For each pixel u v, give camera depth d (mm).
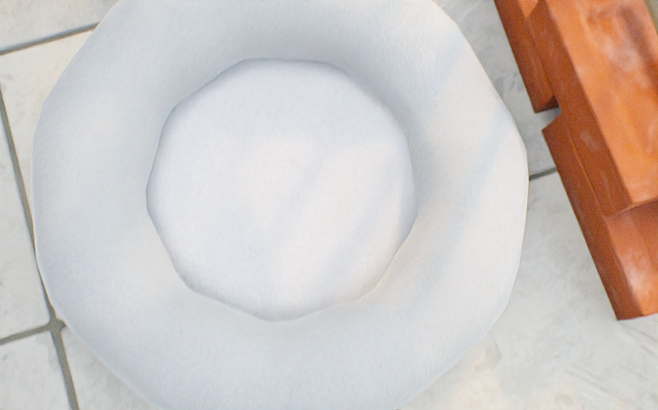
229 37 747
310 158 785
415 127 768
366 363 660
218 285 750
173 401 661
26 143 822
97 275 669
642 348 793
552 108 840
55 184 689
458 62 767
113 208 695
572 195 809
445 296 674
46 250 684
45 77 837
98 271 670
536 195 823
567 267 808
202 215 766
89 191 688
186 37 725
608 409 780
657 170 697
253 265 758
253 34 751
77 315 675
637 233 754
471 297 675
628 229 751
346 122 789
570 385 784
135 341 663
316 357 661
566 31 721
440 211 709
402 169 778
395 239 765
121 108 710
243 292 750
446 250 684
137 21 718
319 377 657
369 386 659
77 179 690
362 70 767
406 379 671
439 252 686
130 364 668
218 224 766
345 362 659
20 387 771
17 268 795
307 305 749
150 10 719
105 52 715
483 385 782
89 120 697
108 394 772
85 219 681
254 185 780
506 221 703
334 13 738
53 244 680
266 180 782
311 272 757
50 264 682
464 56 772
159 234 764
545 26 746
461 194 707
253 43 760
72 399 774
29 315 786
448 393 780
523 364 787
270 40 758
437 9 766
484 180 710
